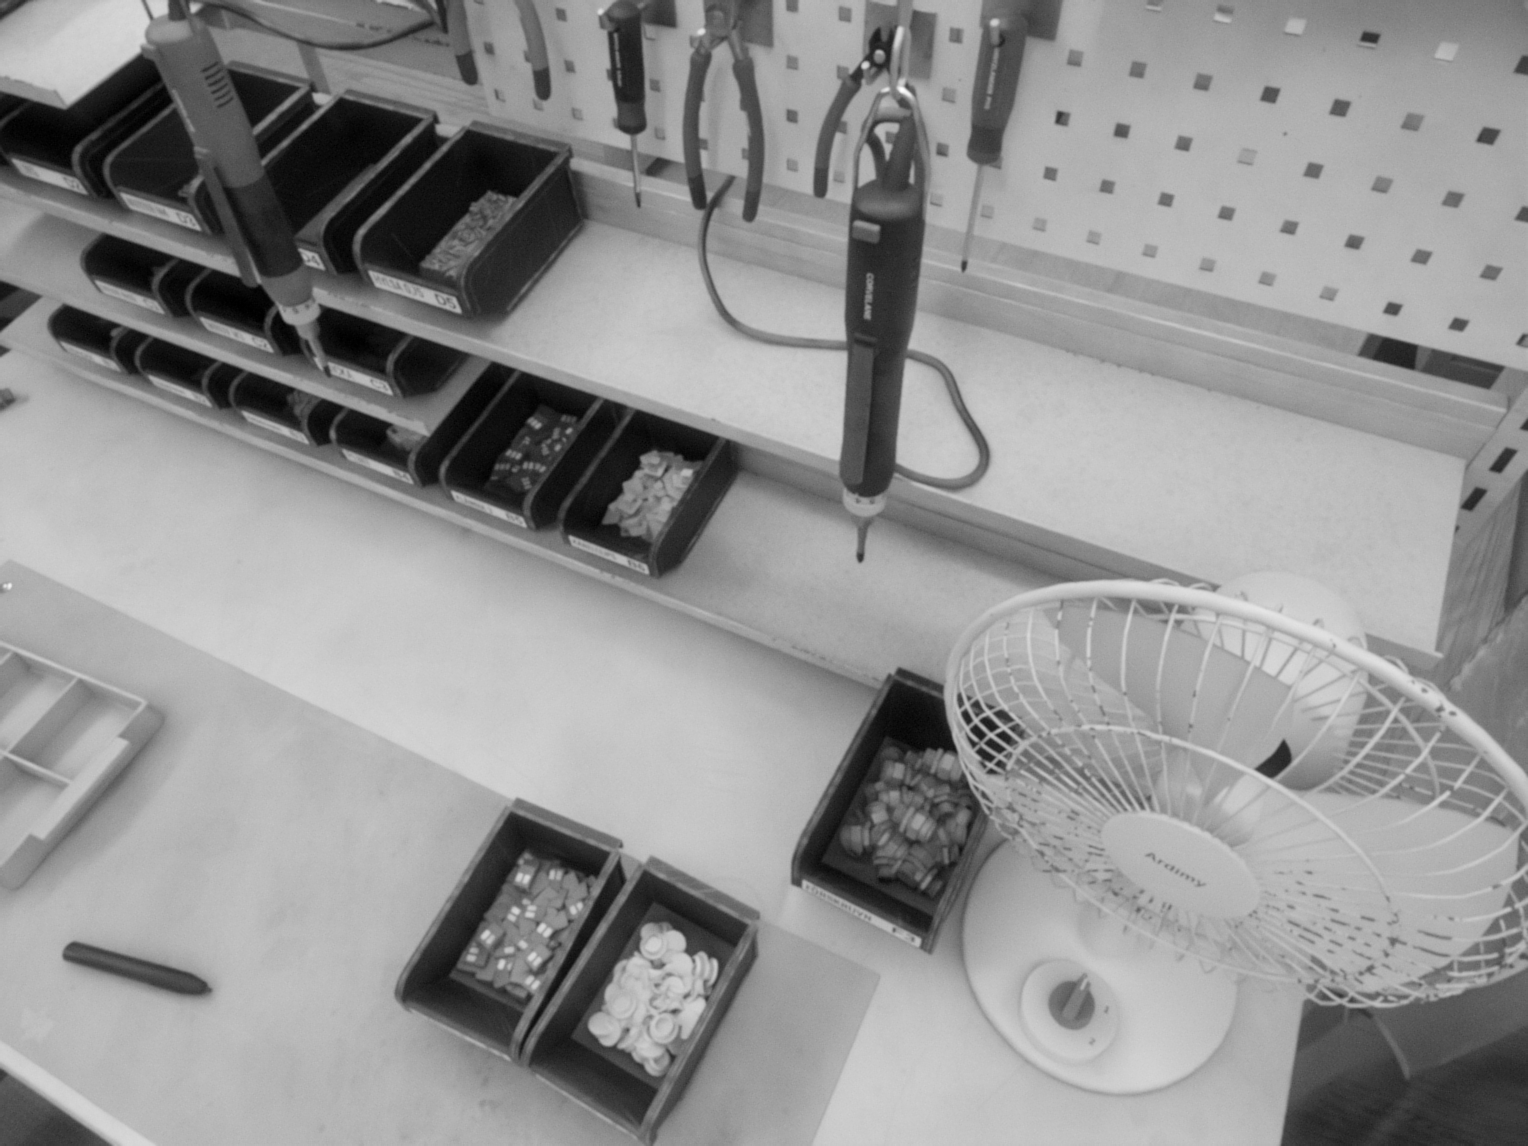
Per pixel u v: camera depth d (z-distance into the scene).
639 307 0.838
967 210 0.735
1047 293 0.752
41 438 1.221
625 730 0.956
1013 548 0.960
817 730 0.951
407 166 0.869
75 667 1.012
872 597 0.963
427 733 0.959
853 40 0.683
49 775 0.904
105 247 1.023
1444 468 0.696
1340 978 0.517
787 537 1.007
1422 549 0.663
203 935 0.844
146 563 1.096
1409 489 0.689
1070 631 0.540
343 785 0.925
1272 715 0.455
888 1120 0.749
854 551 0.993
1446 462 0.699
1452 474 0.693
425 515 1.130
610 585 1.063
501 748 0.947
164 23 0.617
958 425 0.746
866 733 0.835
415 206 0.835
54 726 0.955
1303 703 0.532
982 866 0.853
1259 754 0.475
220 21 0.931
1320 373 0.702
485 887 0.823
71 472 1.184
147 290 1.013
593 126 0.830
